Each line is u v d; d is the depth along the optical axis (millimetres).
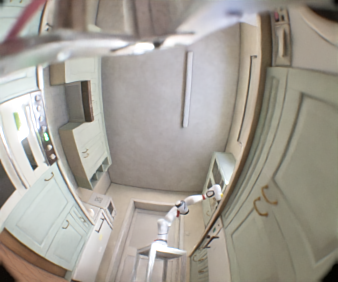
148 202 2591
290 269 109
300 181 244
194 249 1263
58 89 1234
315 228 117
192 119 2215
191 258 1390
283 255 178
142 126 2335
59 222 694
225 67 1811
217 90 1979
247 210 521
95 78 1649
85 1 130
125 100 2160
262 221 385
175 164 2619
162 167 2674
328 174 138
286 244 197
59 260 486
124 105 2198
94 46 203
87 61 1370
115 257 1390
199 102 2088
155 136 2397
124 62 1892
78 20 147
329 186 124
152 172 2753
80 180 1667
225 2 103
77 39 151
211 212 1826
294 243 165
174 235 2143
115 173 2875
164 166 2660
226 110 2099
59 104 1302
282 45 288
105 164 2334
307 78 217
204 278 704
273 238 271
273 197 359
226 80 1896
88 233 1076
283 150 354
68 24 145
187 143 2407
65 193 864
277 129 398
